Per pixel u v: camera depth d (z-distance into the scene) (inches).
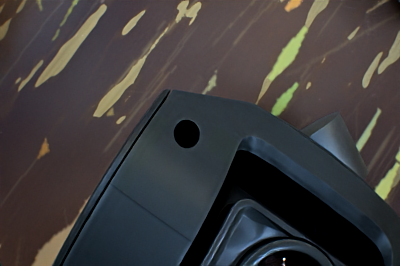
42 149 7.26
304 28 7.76
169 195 2.85
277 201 3.88
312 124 7.16
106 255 2.76
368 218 3.55
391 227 3.64
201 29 7.66
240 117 3.56
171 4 7.69
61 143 7.30
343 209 3.54
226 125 3.42
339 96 7.65
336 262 3.00
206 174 3.01
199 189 2.93
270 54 7.67
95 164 7.29
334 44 7.76
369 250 3.93
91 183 7.25
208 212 2.89
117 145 7.35
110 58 7.52
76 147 7.31
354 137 7.58
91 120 7.37
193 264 2.94
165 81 7.52
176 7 7.69
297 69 7.67
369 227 3.55
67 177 7.24
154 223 2.79
